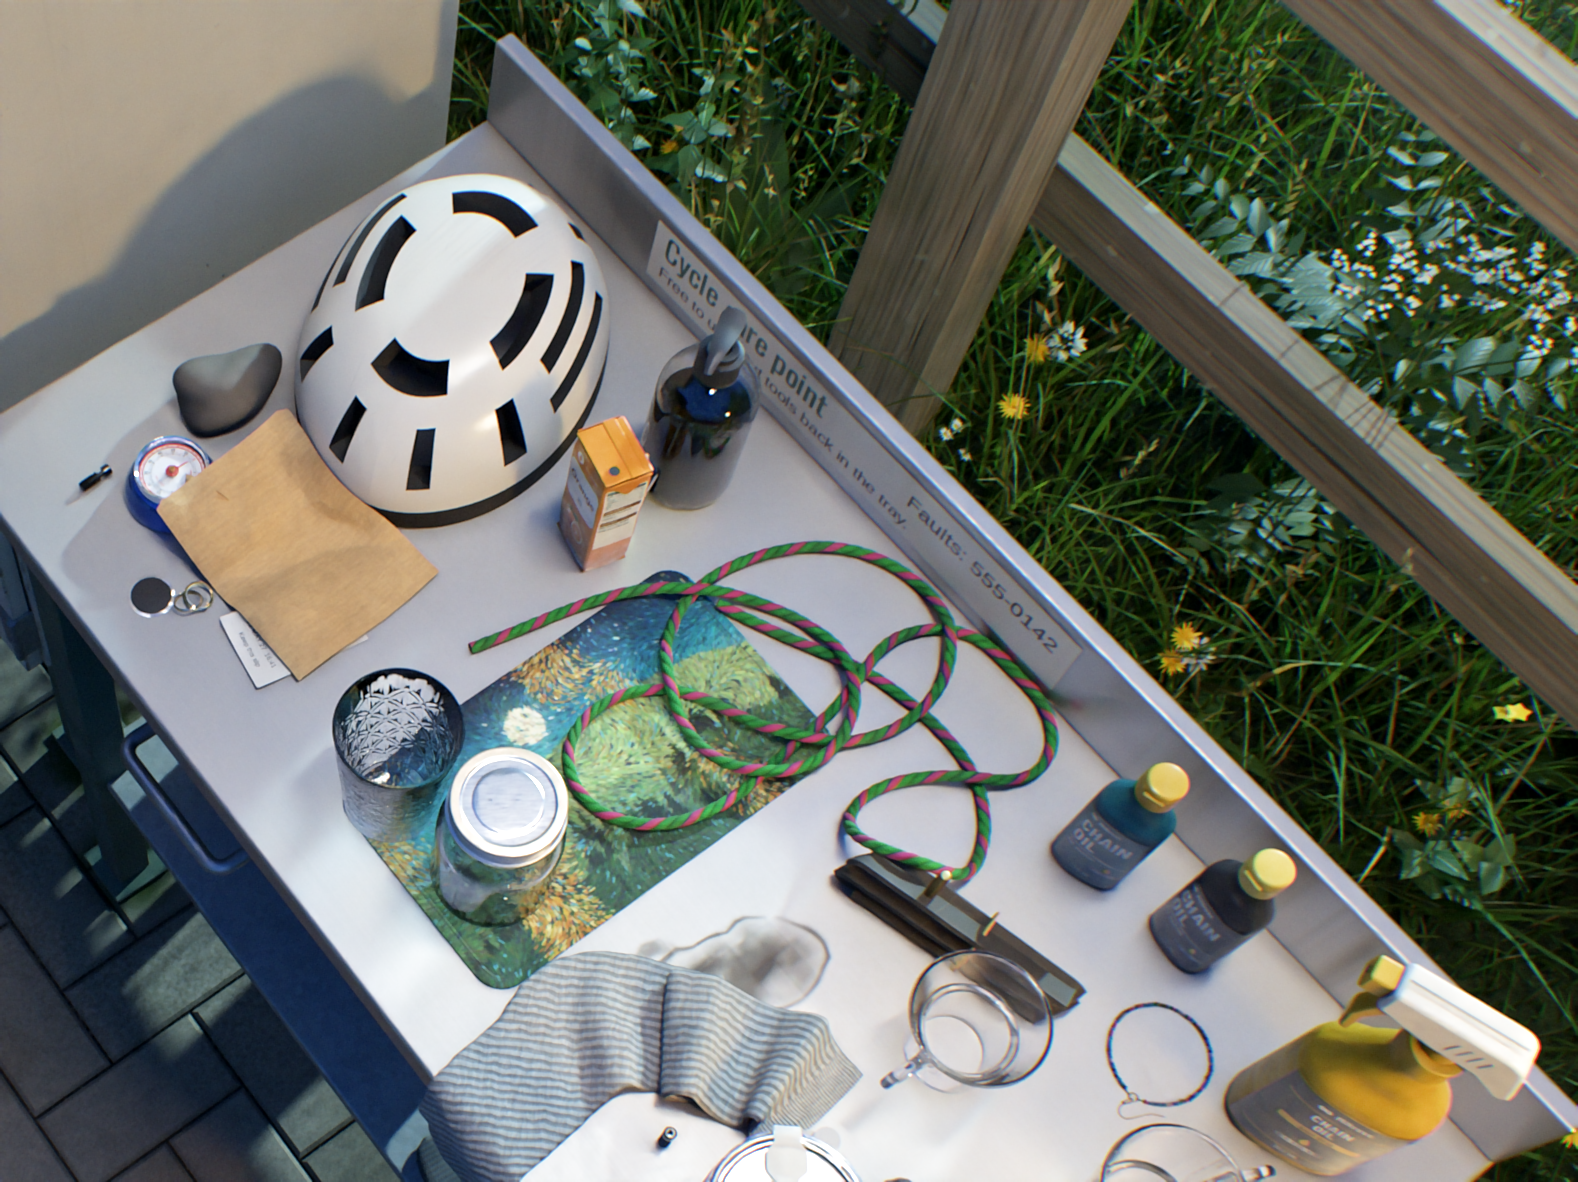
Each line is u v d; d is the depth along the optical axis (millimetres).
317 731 1360
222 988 2190
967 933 1255
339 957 1300
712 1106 1246
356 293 1372
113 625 1393
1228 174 2410
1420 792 2152
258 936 1909
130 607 1398
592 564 1396
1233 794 1250
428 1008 1285
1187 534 2257
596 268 1408
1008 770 1345
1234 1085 1248
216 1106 2138
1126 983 1287
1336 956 1254
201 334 1485
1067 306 2350
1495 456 2272
